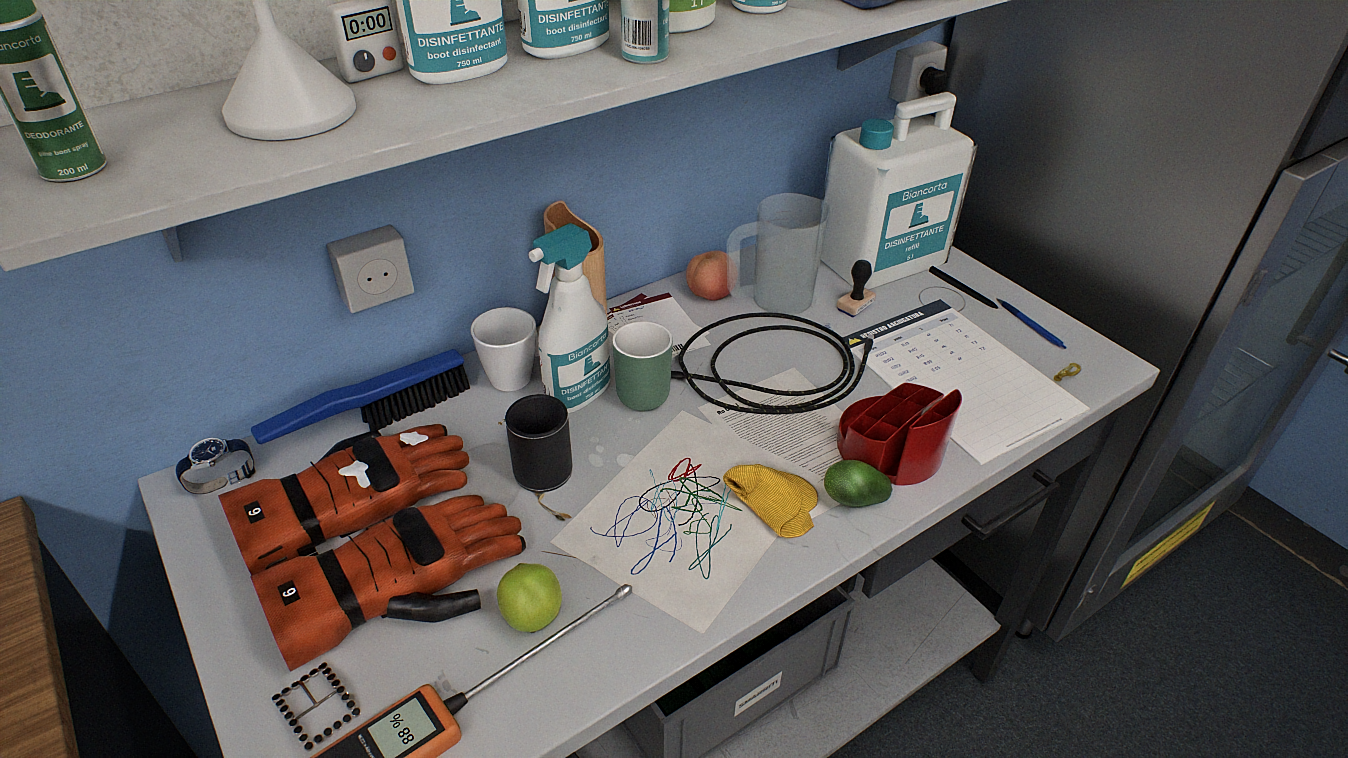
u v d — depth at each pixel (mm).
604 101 911
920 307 1400
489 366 1198
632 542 1043
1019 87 1426
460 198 1157
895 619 1749
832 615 1499
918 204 1370
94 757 914
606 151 1251
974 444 1170
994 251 1591
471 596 953
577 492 1101
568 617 965
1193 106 1213
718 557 1028
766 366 1291
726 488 1109
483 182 1163
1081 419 1219
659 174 1332
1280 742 1786
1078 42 1316
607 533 1052
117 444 1070
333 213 1067
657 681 909
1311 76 1084
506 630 951
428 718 843
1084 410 1224
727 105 1334
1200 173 1238
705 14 1033
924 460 1092
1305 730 1806
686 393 1244
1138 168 1310
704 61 971
